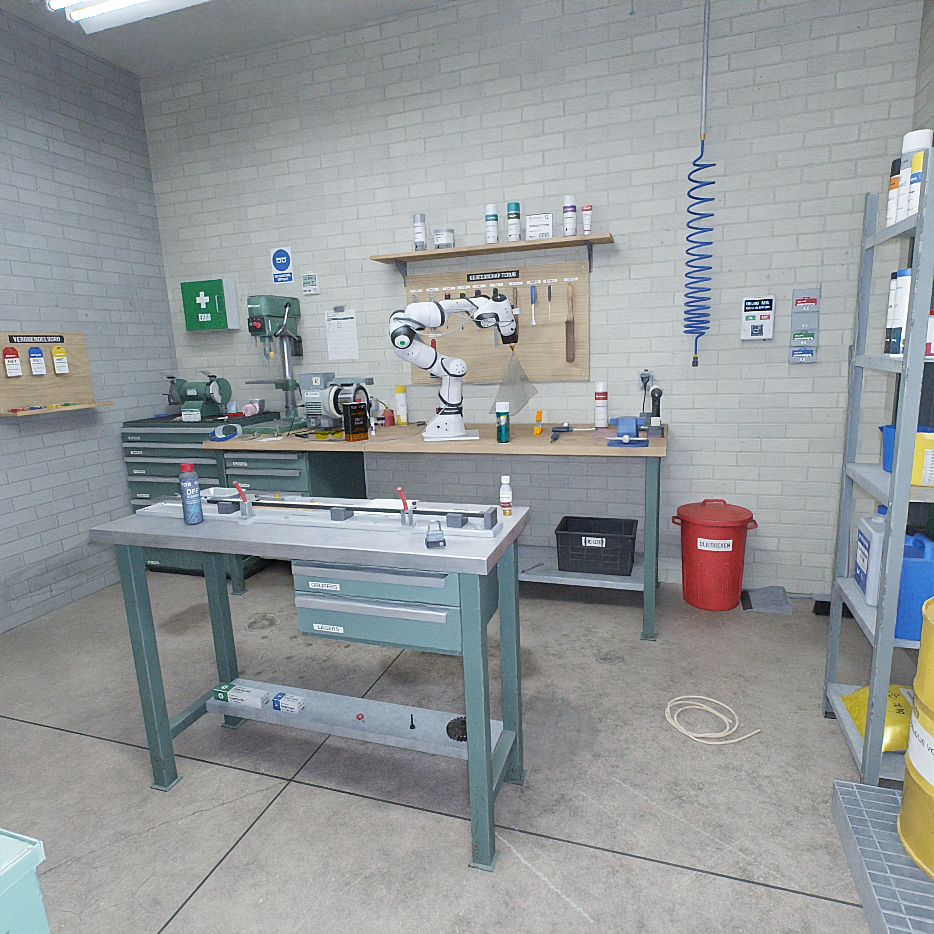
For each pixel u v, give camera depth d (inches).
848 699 79.15
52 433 131.59
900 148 105.38
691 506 122.13
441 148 130.20
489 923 56.90
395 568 59.49
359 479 146.61
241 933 56.96
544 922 56.77
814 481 120.40
